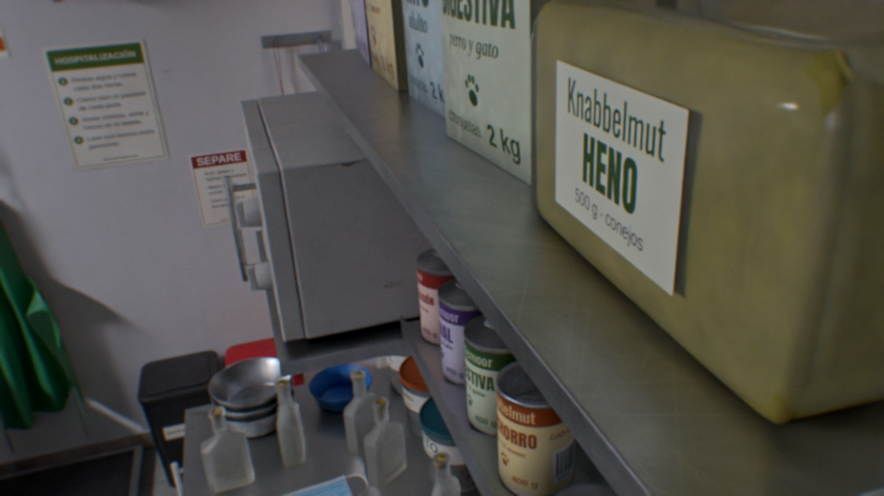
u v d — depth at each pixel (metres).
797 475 0.287
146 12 2.265
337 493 1.299
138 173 2.443
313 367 1.013
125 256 2.537
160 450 2.551
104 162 2.396
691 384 0.345
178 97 2.388
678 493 0.282
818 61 0.253
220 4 2.318
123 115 2.358
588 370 0.361
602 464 0.320
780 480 0.285
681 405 0.331
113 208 2.463
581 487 0.634
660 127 0.330
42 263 2.464
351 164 0.947
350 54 1.312
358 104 0.936
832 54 0.253
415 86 0.923
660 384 0.347
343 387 1.597
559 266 0.470
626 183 0.370
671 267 0.340
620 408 0.332
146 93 2.353
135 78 2.326
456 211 0.570
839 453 0.297
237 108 2.456
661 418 0.324
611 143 0.380
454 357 0.835
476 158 0.694
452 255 0.508
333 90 1.027
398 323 1.080
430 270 0.888
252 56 2.406
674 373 0.354
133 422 2.789
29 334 2.448
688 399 0.335
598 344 0.382
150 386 2.507
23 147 2.310
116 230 2.494
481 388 0.743
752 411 0.325
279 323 1.101
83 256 2.495
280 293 0.989
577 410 0.337
